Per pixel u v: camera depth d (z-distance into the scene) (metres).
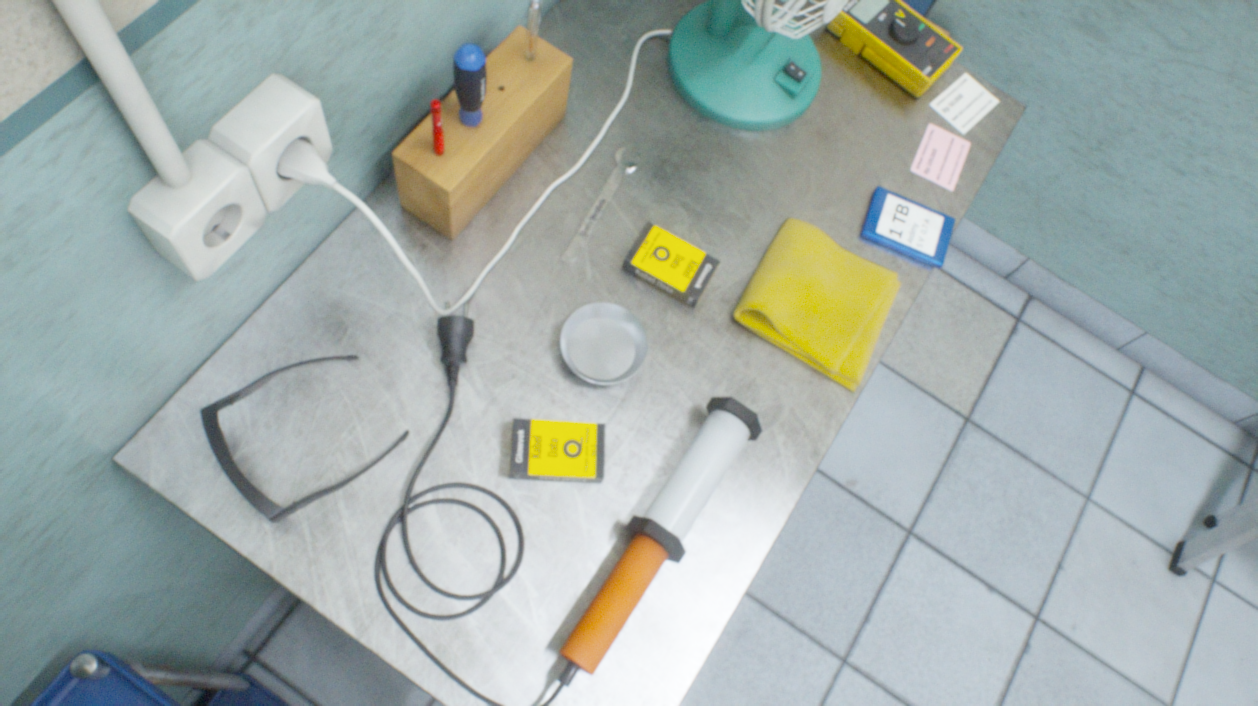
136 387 0.755
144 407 0.785
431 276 0.897
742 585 0.828
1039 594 1.771
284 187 0.697
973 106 1.092
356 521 0.796
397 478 0.816
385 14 0.752
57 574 0.824
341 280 0.880
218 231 0.674
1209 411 1.993
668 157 0.995
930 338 1.954
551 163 0.968
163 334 0.743
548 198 0.951
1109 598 1.790
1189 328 1.854
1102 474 1.893
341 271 0.884
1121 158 1.635
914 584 1.739
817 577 1.715
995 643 1.720
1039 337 1.998
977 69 1.661
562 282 0.917
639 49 1.046
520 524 0.813
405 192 0.885
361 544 0.789
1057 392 1.952
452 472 0.826
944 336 1.961
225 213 0.675
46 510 0.746
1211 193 1.589
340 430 0.824
